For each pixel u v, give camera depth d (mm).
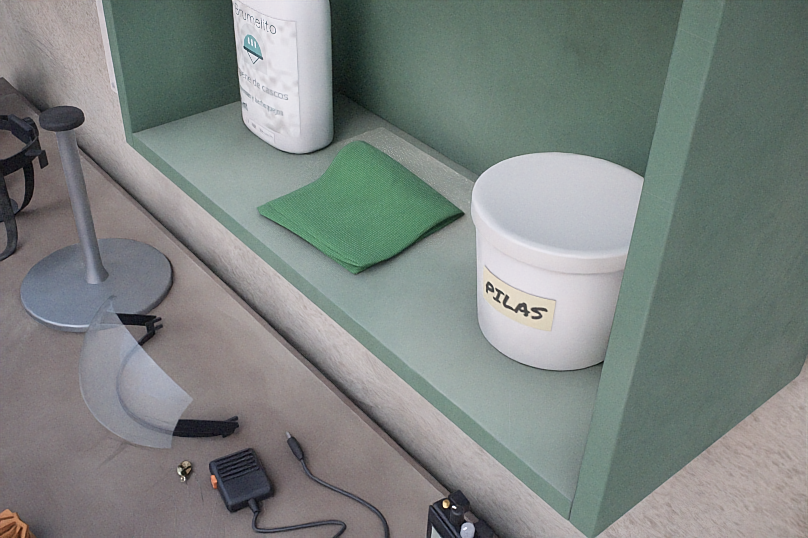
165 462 991
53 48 1518
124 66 717
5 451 997
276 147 734
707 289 396
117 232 1341
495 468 921
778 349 506
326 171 687
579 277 483
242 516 937
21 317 1179
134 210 1390
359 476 984
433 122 734
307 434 1031
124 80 723
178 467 979
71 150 1104
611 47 566
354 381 1099
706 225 363
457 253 627
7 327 1163
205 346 1145
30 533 908
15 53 1702
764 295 448
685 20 303
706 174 340
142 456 997
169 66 744
